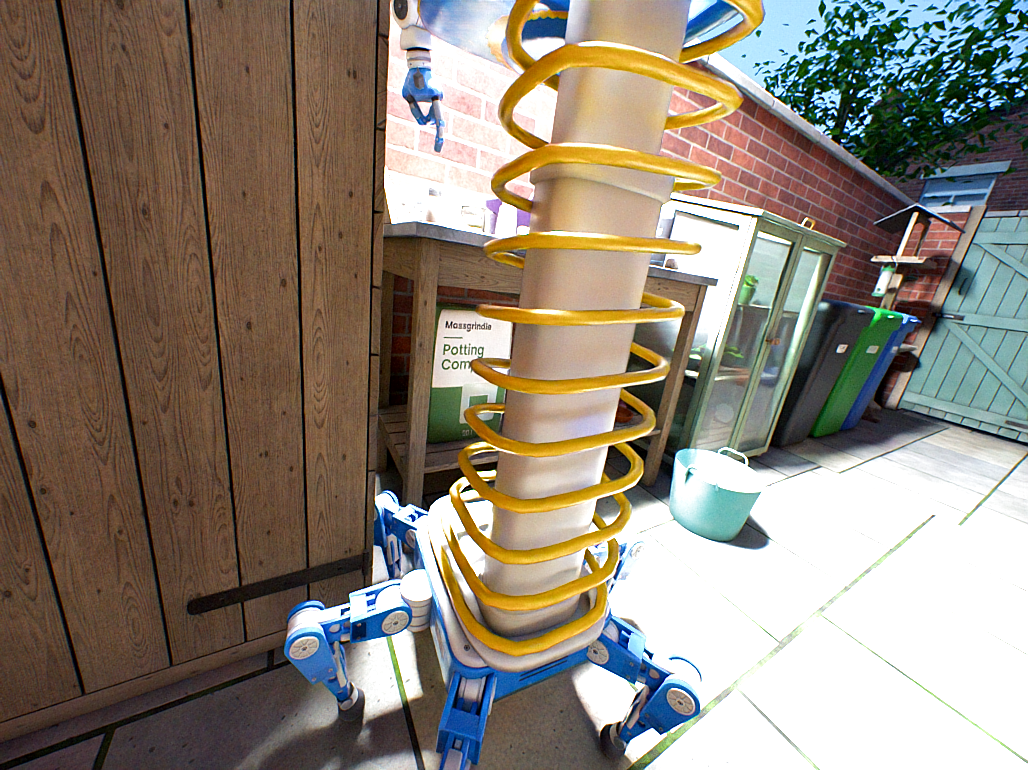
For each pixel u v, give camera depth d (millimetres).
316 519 727
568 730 702
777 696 816
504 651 513
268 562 705
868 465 2183
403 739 654
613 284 445
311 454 684
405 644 814
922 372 3490
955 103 5148
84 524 549
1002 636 1070
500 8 461
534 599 497
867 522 1568
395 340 1359
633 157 351
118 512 565
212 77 476
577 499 466
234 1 466
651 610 989
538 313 385
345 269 620
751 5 364
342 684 626
